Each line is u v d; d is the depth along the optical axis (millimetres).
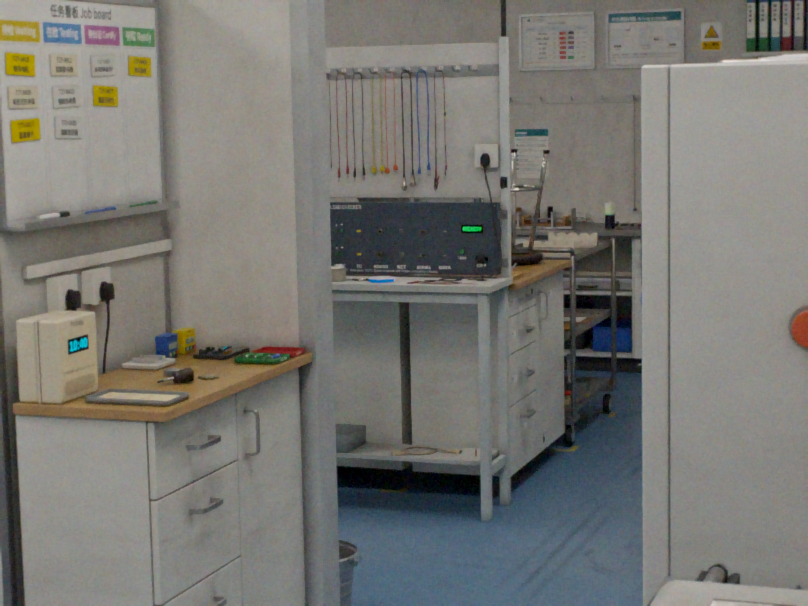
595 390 7830
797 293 2858
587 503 6300
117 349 4229
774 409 2897
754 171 2857
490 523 6038
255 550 4136
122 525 3674
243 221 4396
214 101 4382
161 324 4451
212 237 4434
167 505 3685
